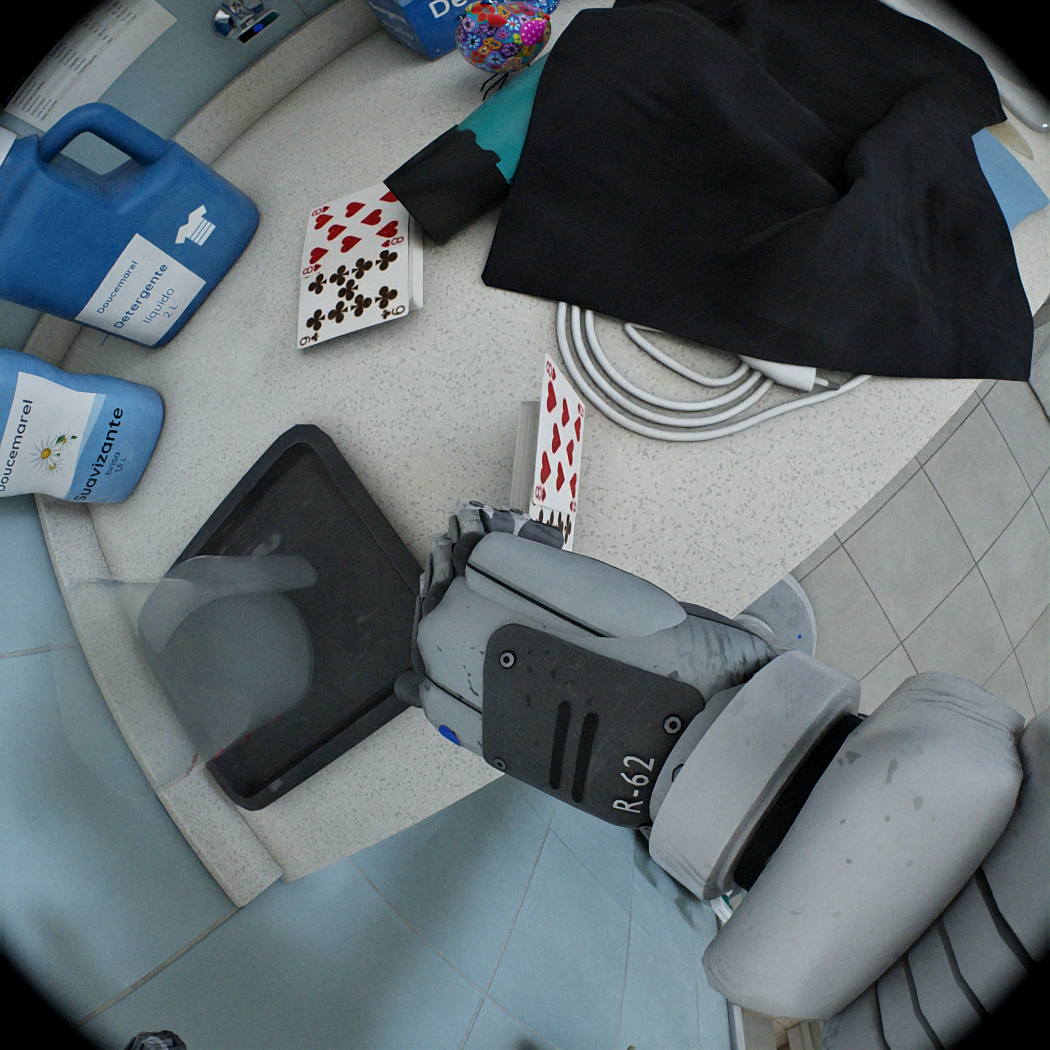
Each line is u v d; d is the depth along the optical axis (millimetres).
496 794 746
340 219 316
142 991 161
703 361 284
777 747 59
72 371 412
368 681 322
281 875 338
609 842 928
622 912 750
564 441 256
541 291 300
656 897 894
